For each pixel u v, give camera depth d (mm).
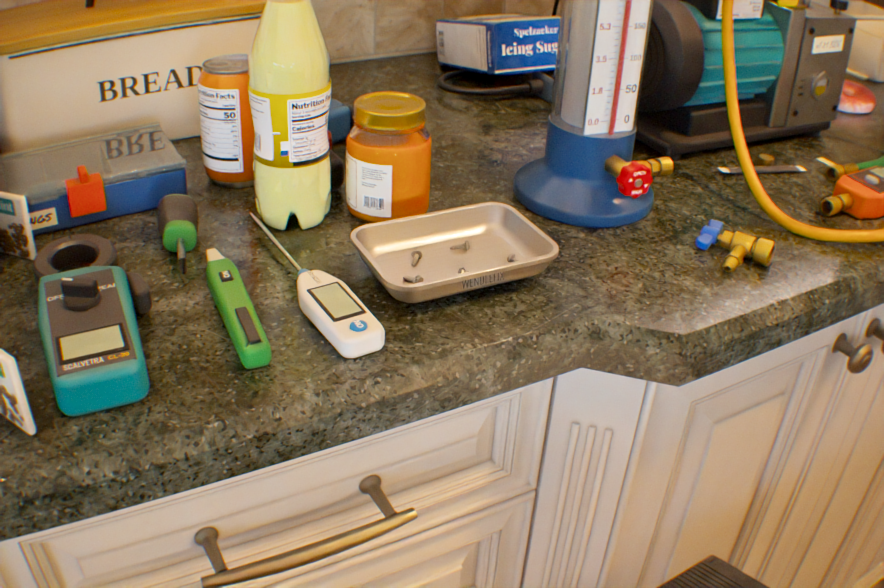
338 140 866
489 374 584
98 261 600
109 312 536
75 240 625
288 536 617
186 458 487
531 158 865
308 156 671
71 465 458
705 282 673
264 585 621
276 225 699
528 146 892
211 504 567
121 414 497
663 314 629
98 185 679
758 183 778
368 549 660
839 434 910
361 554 665
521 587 814
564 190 747
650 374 619
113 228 696
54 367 484
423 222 678
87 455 464
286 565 549
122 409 501
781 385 782
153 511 539
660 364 612
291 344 571
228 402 515
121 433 483
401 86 1038
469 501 702
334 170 754
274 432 512
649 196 770
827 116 978
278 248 662
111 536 535
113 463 468
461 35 1036
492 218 705
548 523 755
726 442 767
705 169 873
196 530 562
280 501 590
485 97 1019
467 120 948
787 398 812
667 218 767
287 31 617
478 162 848
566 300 638
